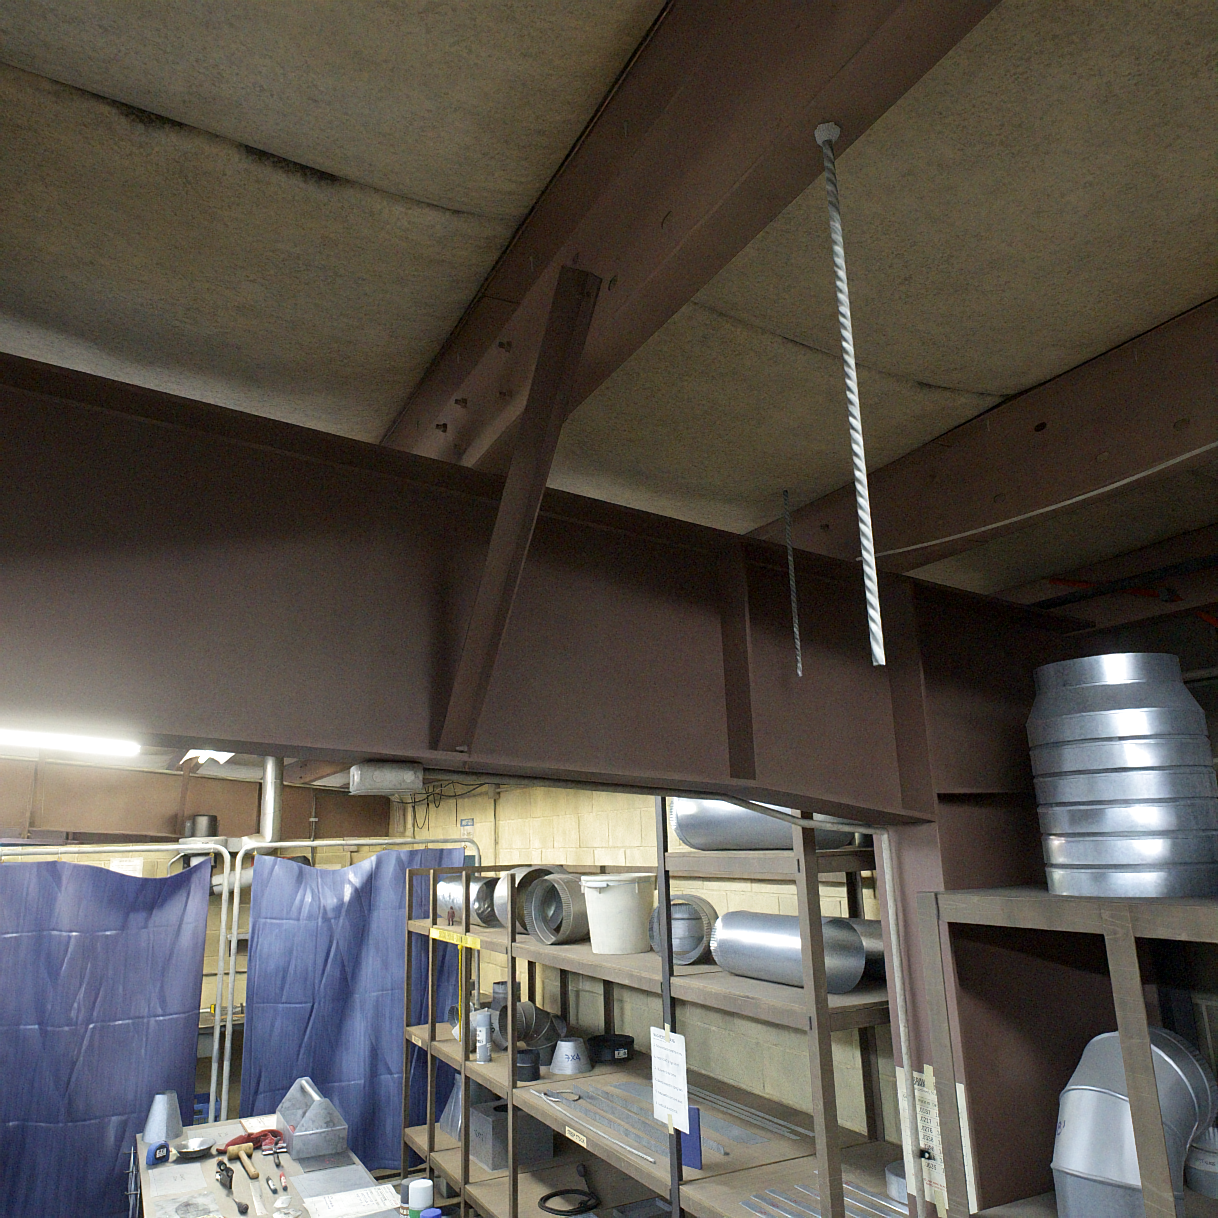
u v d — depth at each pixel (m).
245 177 1.220
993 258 1.266
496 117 1.107
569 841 5.274
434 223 1.312
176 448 1.591
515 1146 3.696
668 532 1.946
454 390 1.847
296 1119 3.870
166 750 7.799
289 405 1.778
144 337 1.568
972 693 2.301
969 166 1.121
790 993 2.416
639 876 3.387
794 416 1.720
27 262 1.396
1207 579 2.251
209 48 1.014
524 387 1.513
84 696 1.449
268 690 1.571
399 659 1.682
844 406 1.690
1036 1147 2.079
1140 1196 1.606
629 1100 3.500
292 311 1.476
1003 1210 1.828
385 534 1.722
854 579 2.166
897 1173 2.502
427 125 1.113
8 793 7.540
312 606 1.634
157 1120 3.783
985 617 2.381
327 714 1.605
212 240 1.323
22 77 1.100
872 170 1.148
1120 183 1.122
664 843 2.878
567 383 1.346
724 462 1.881
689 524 1.914
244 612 1.581
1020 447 1.804
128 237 1.322
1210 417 1.486
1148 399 1.581
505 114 1.103
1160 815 1.652
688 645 1.964
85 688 1.452
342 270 1.386
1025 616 2.366
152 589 1.526
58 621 1.456
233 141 1.189
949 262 1.282
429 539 1.758
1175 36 0.939
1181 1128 1.679
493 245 1.375
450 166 1.184
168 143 1.173
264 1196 3.127
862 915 3.114
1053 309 1.378
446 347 1.661
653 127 1.178
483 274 1.446
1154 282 1.321
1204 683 2.248
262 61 1.027
